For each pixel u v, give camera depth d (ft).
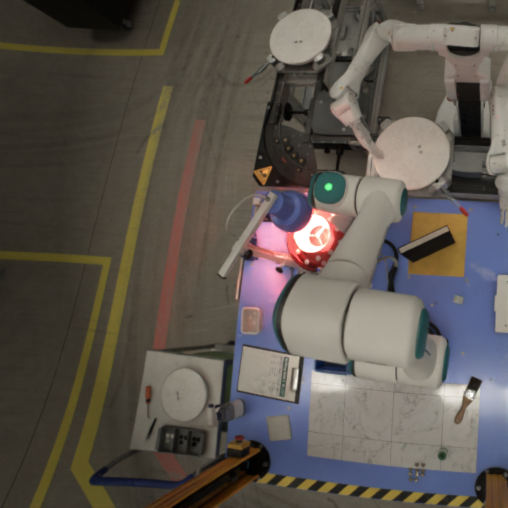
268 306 6.363
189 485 4.416
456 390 6.116
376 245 3.894
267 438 5.917
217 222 9.387
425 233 6.628
